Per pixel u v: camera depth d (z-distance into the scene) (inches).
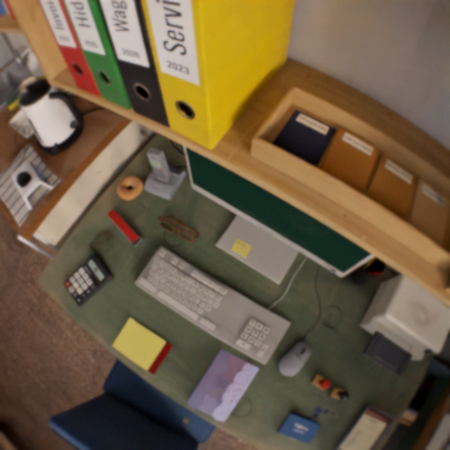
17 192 31.66
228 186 27.77
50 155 33.65
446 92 12.99
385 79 15.90
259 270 32.78
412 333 23.59
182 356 29.67
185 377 28.68
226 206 32.19
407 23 11.27
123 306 32.08
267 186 15.42
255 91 17.26
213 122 14.43
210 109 13.34
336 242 23.77
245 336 29.55
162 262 33.20
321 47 17.17
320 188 14.53
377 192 14.19
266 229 30.78
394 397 25.53
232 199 29.64
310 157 15.34
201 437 34.32
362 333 29.43
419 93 14.74
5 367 53.48
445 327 23.16
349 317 30.36
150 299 32.36
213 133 15.17
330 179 13.44
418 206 13.92
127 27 10.85
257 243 34.04
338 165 14.89
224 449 46.84
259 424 26.04
